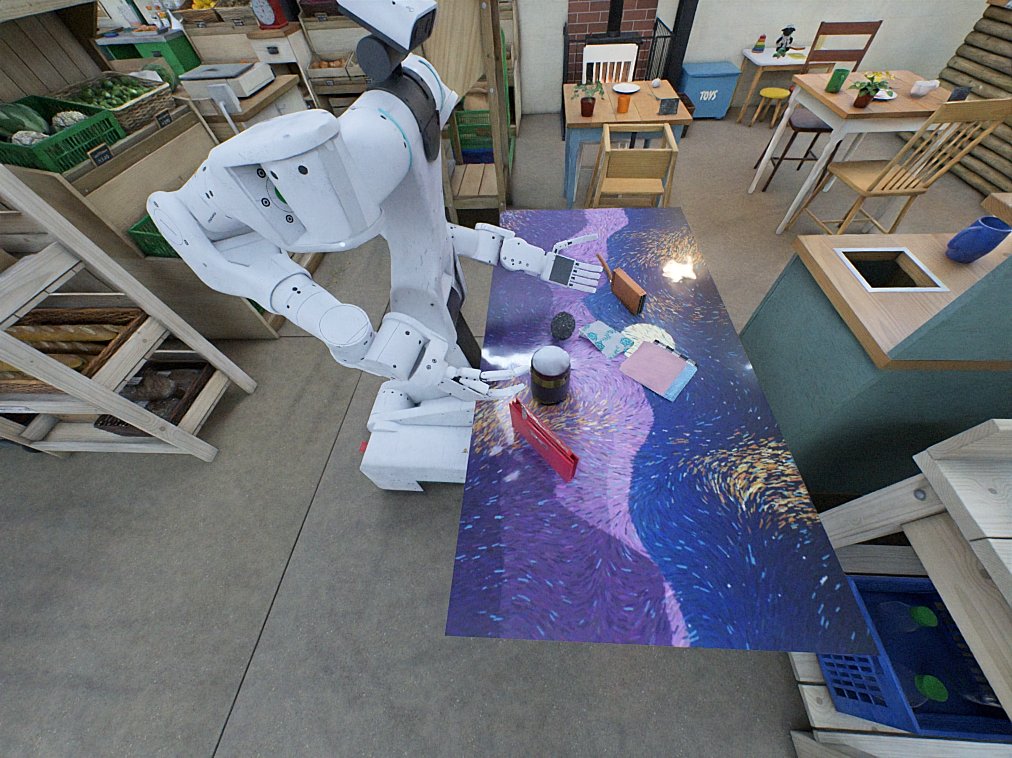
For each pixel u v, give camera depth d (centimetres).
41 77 155.3
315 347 204.3
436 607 126.1
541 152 347.6
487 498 74.3
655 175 182.5
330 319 55.3
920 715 92.5
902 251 91.1
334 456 162.8
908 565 115.6
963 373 72.9
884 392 79.6
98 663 120.7
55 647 123.9
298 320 56.2
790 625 59.5
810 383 93.0
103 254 122.7
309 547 139.9
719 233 253.9
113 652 122.3
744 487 73.4
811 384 92.7
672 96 214.9
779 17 338.4
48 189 139.4
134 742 108.6
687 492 73.3
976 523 58.0
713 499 72.2
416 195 61.2
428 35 52.7
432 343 60.7
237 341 210.0
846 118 189.8
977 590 60.5
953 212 256.8
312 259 244.8
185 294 183.0
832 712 96.0
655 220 134.0
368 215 47.0
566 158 268.8
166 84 176.9
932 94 198.7
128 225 160.0
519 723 107.4
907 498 71.0
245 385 182.0
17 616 130.1
